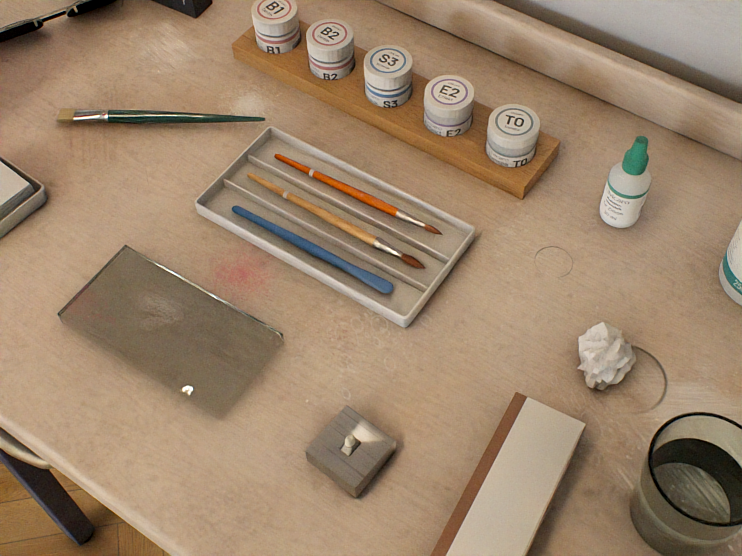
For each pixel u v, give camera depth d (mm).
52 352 663
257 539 582
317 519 589
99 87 818
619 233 715
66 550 1452
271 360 656
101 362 657
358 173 741
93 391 644
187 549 579
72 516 1375
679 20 736
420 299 667
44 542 1460
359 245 710
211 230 724
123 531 1468
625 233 715
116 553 1448
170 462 613
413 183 748
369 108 775
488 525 561
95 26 865
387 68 754
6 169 734
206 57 838
